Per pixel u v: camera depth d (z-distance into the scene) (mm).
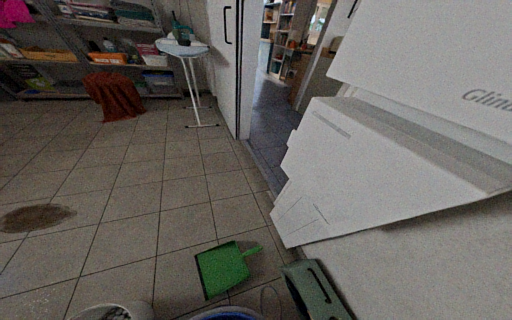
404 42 142
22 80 1909
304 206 558
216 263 772
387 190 181
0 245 742
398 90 155
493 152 162
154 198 1017
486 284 232
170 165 1261
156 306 638
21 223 824
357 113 222
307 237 591
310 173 317
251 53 980
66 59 1644
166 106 2103
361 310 498
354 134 205
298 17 3016
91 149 1313
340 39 1584
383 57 160
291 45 3249
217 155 1417
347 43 191
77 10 1425
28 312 591
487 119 111
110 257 749
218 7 1054
